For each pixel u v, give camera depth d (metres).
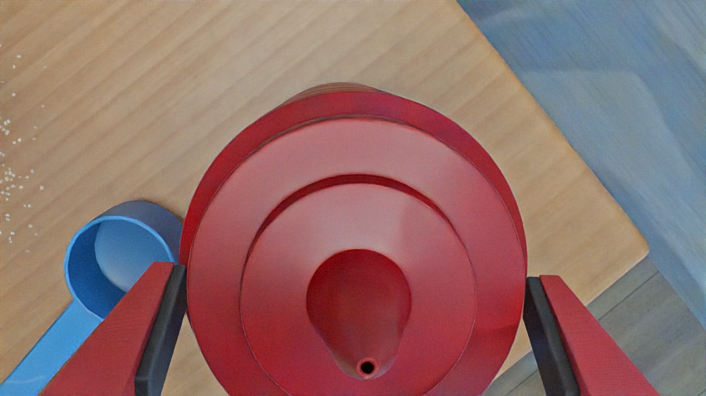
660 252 1.129
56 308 0.314
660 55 0.610
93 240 0.309
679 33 0.551
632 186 0.996
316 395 0.139
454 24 0.318
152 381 0.133
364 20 0.317
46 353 0.299
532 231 0.320
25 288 0.313
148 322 0.141
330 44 0.317
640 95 0.719
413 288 0.139
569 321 0.148
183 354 0.316
